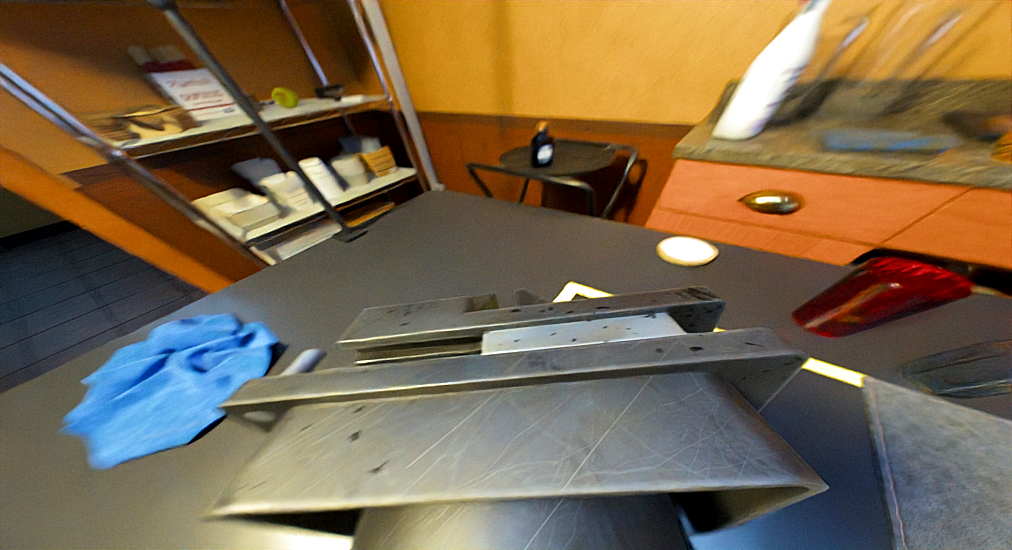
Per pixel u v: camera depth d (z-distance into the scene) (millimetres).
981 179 384
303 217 1074
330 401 51
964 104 565
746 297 440
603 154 868
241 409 52
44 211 2144
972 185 392
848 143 452
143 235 1032
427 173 808
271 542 251
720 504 55
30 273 1814
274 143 467
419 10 960
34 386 396
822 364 347
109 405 348
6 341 1350
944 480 252
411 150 1299
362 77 1323
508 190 1427
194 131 779
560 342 55
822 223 524
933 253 478
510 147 1215
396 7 991
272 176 1052
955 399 307
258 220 1002
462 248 597
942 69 556
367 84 1342
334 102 1075
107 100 851
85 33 774
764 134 548
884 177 437
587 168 789
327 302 493
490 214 708
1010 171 367
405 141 1259
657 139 903
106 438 331
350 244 639
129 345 427
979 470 256
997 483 248
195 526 264
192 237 1152
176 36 891
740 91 487
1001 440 272
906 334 372
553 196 1309
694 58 718
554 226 643
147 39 854
